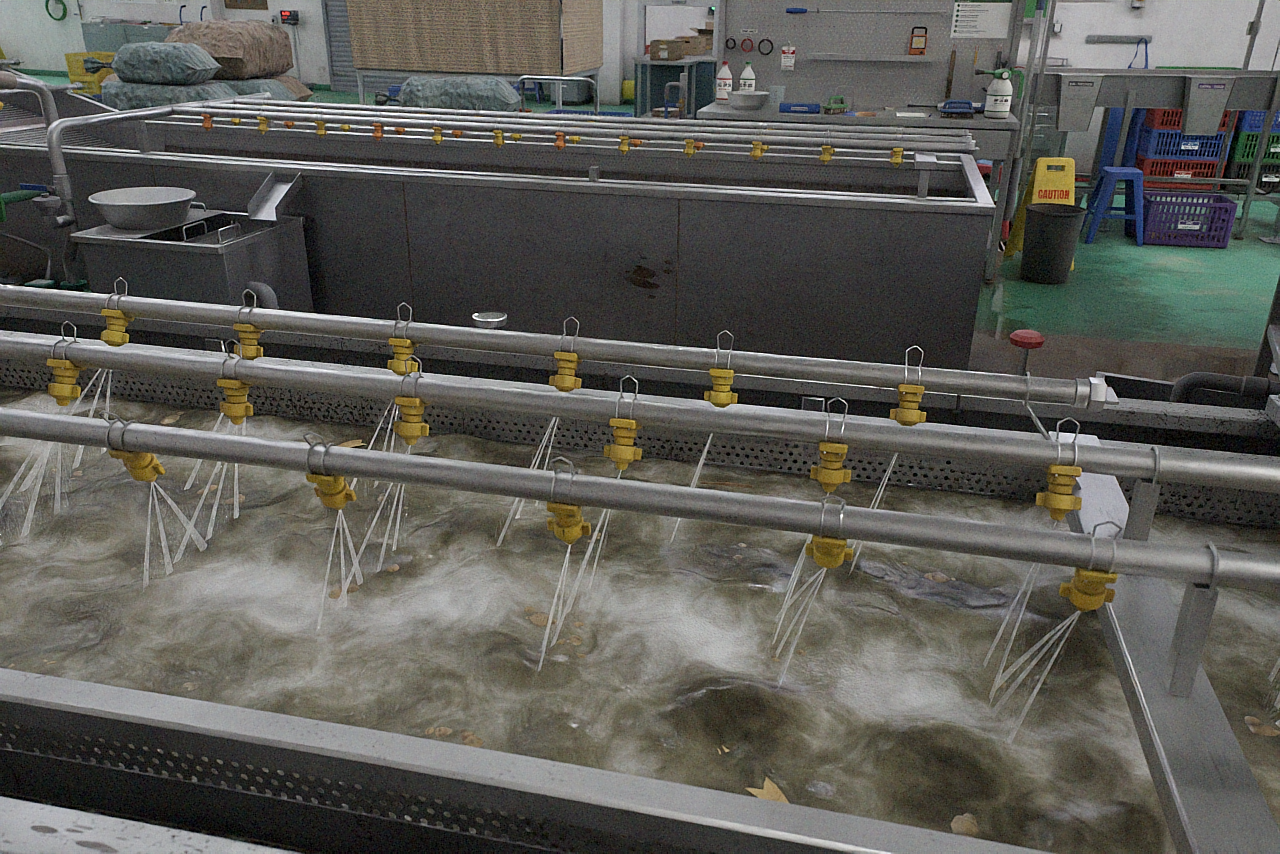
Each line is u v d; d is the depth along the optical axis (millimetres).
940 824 954
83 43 16357
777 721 1067
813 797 974
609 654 1191
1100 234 6794
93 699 949
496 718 1083
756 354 1412
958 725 1071
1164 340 4663
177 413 1849
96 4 16051
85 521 1435
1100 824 950
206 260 3389
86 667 1156
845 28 5745
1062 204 5646
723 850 826
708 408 1222
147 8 15883
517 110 11996
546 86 14925
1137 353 4484
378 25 8164
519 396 1264
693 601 1274
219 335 1985
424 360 1951
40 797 1046
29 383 1949
